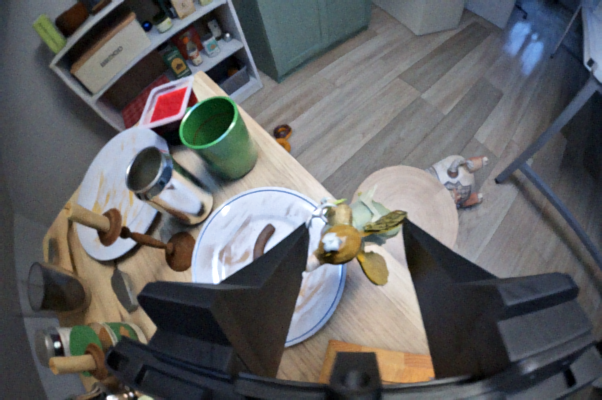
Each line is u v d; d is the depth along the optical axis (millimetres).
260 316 74
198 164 371
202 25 1104
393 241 585
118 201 362
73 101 828
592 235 834
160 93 1053
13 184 702
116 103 1042
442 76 1339
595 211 876
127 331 245
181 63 997
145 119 436
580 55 1401
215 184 353
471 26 1548
